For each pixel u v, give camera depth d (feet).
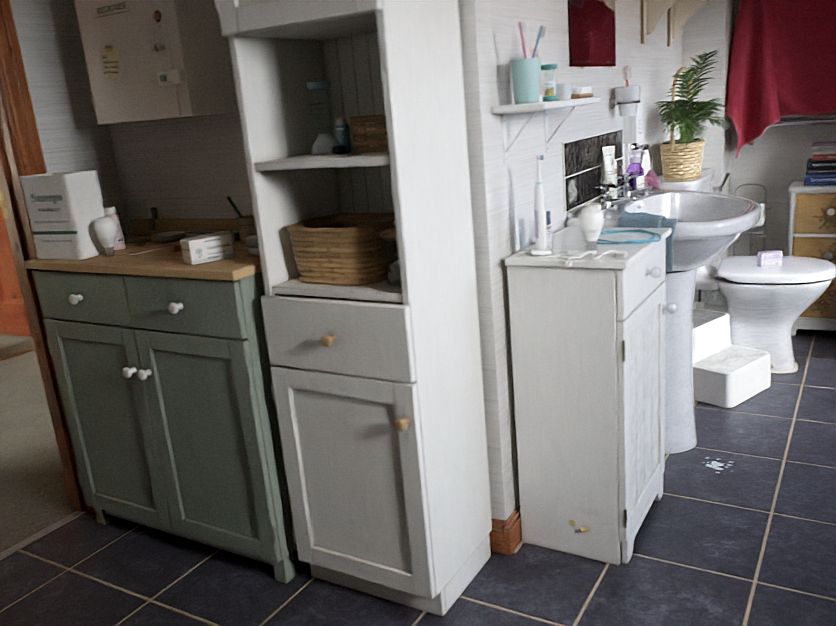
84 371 7.027
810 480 7.356
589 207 5.906
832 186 10.647
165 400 6.526
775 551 6.305
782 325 9.984
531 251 6.007
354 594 6.222
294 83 5.815
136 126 7.535
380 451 5.573
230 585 6.488
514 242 6.318
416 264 5.149
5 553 7.285
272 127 5.635
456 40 5.423
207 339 5.989
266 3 4.955
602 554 6.347
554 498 6.436
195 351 6.103
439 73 5.245
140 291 6.246
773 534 6.542
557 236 6.741
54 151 7.241
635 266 5.872
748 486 7.345
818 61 10.689
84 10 6.642
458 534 5.992
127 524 7.647
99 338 6.718
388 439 5.500
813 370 10.068
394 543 5.760
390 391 5.329
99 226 6.618
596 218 5.868
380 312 5.179
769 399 9.286
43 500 8.307
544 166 6.784
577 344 5.931
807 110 10.935
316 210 6.151
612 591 5.979
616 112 8.561
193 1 6.265
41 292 6.976
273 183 5.686
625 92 8.131
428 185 5.217
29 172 6.986
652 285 6.389
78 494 7.899
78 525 7.712
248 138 5.432
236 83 5.347
